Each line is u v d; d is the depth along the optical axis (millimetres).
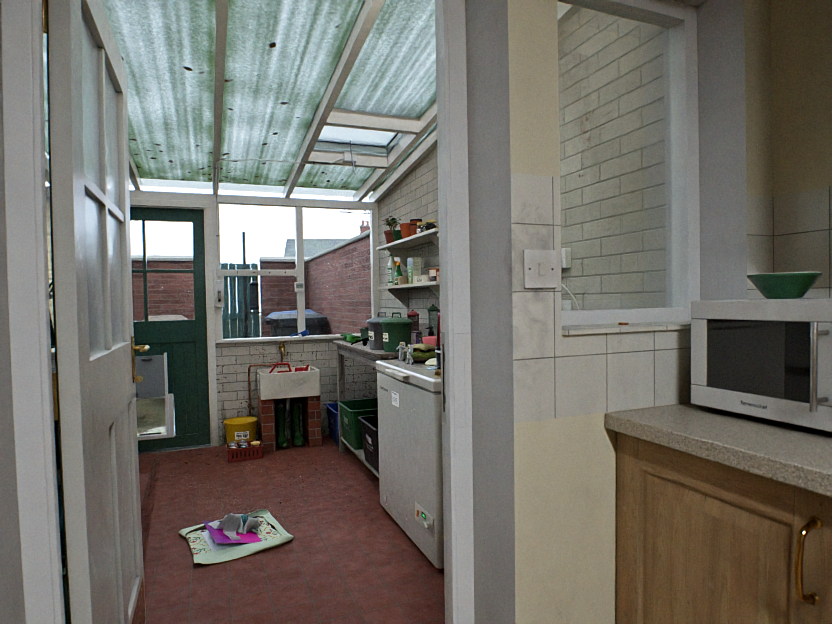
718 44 1490
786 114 1425
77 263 1109
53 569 1019
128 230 1850
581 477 1241
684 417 1187
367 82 2890
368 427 3352
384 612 1997
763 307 1093
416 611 2000
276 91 2927
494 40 1198
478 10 1262
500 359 1215
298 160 3841
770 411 1084
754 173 1439
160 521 2868
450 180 1320
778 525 908
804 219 1391
